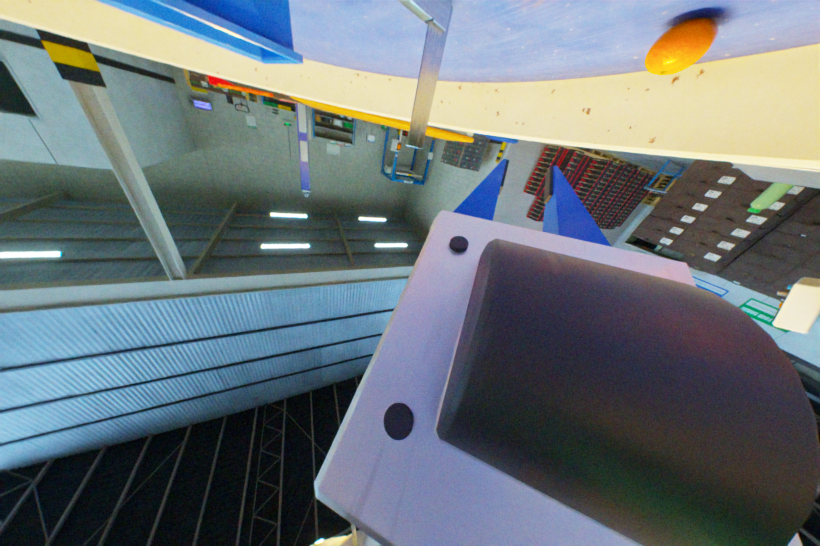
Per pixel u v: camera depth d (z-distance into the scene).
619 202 9.175
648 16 0.259
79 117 4.362
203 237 7.594
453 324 0.051
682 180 3.775
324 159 10.059
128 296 4.892
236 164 8.930
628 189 8.846
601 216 9.177
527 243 0.064
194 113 7.664
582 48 0.350
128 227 7.174
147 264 5.970
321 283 6.764
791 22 0.226
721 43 0.274
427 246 0.066
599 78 0.428
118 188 8.012
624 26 0.283
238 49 0.352
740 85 0.296
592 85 0.443
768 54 0.271
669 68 0.267
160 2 0.216
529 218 8.980
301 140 5.231
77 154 4.624
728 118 0.311
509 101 0.587
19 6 0.582
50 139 4.380
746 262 4.327
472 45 0.421
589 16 0.280
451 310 0.054
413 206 12.318
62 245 5.894
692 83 0.334
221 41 0.335
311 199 10.860
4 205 6.714
